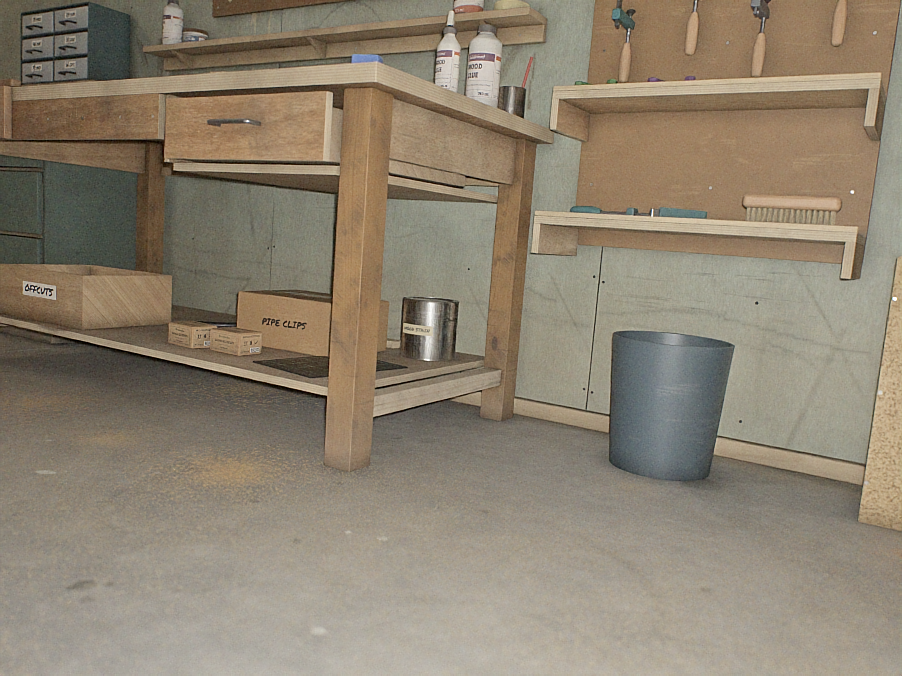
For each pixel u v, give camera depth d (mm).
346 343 1539
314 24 2503
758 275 1834
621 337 1707
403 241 2376
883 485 1471
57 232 2735
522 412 2201
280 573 1082
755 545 1330
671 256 1941
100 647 863
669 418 1652
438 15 2252
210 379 2374
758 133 1792
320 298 2053
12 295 2264
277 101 1537
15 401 1923
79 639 876
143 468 1487
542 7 2078
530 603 1049
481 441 1884
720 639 990
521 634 964
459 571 1133
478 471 1635
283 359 1865
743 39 1795
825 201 1547
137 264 2900
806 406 1798
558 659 912
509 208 2050
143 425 1793
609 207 1996
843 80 1516
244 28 2671
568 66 2050
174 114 1703
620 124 1965
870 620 1077
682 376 1632
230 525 1240
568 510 1435
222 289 2823
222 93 1664
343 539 1218
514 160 2029
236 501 1349
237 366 1744
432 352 2038
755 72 1749
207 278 2862
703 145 1860
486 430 1998
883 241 1691
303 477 1507
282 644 898
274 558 1129
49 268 2413
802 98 1629
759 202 1605
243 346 1890
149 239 2864
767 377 1839
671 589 1128
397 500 1417
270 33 2608
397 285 2400
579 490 1559
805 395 1797
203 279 2874
